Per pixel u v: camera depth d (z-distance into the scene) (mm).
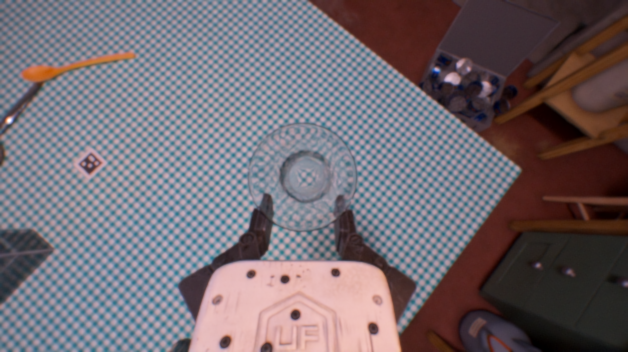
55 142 545
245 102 573
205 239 525
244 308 121
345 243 177
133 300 502
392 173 559
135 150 548
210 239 525
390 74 595
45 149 542
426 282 526
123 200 531
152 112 563
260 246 175
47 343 486
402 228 541
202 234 526
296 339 112
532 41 1274
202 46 591
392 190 553
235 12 607
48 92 562
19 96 558
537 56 1586
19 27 583
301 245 529
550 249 1097
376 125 575
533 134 1503
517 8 1194
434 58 1519
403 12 1602
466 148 573
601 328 751
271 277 134
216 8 607
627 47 866
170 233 524
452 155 570
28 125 549
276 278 133
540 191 1451
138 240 520
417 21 1595
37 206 524
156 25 595
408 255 533
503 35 1299
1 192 526
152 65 580
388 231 539
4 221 517
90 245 515
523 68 1568
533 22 1213
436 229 543
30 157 539
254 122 567
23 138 544
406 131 575
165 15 600
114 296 502
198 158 550
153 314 499
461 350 1307
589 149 1500
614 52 900
